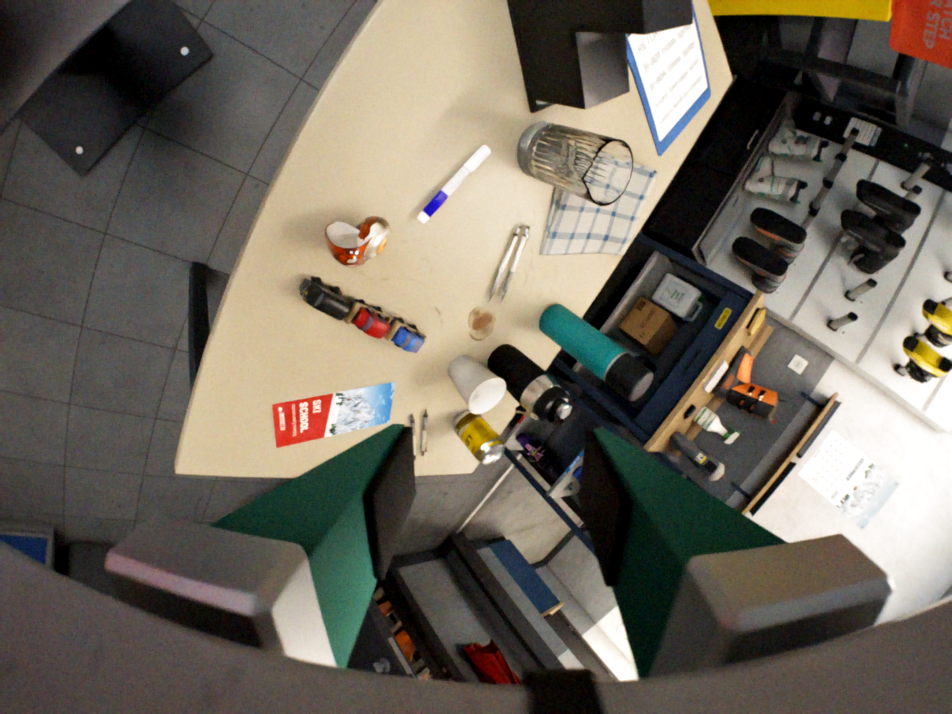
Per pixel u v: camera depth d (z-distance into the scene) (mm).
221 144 854
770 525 1700
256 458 581
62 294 767
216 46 707
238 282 425
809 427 1591
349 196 450
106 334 901
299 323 505
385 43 364
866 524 1386
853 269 1568
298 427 597
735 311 1649
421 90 420
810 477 1631
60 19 182
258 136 900
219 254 1010
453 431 857
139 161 747
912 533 1223
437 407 778
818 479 1602
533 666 2288
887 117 1183
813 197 1749
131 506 1217
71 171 648
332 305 470
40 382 815
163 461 1224
